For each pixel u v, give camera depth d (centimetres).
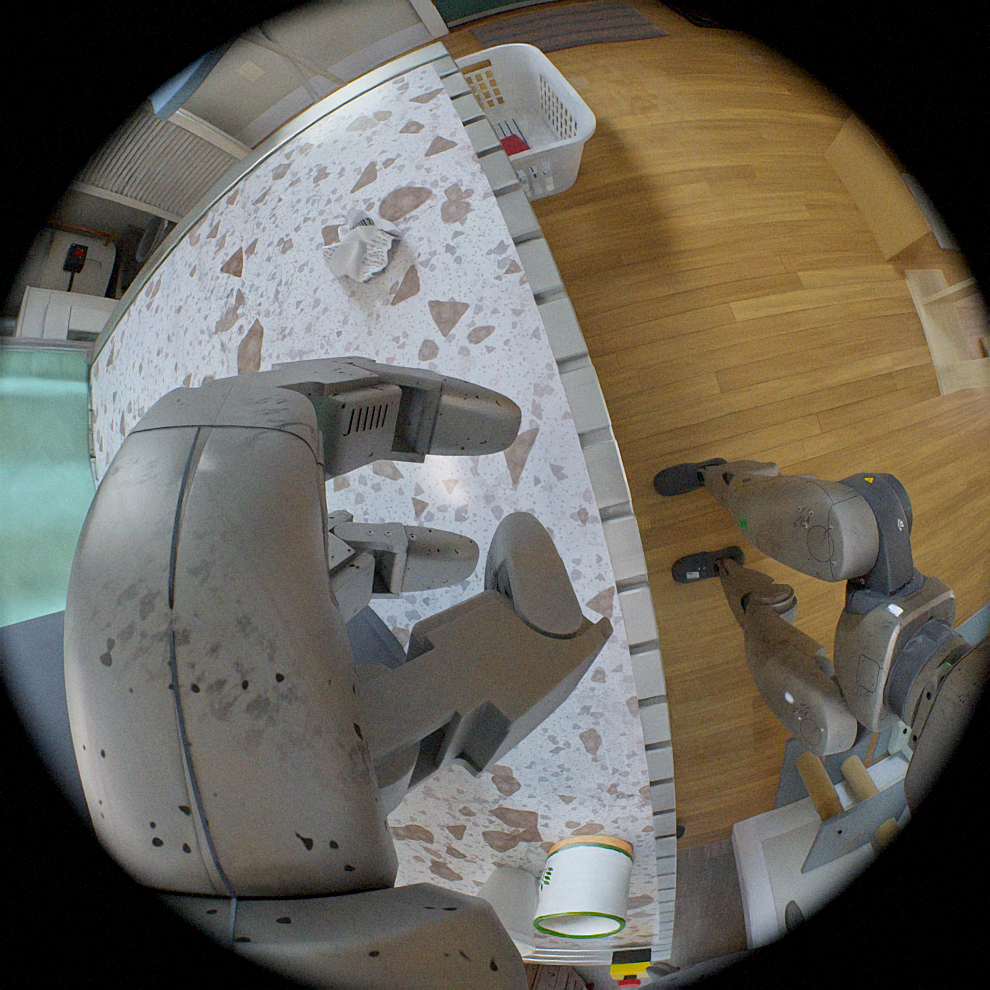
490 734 5.8
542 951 33.4
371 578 12.4
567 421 23.4
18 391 27.4
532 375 23.6
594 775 25.9
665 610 95.4
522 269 22.8
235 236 29.2
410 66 21.9
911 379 65.0
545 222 90.3
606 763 25.5
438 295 24.4
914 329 61.5
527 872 29.4
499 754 6.3
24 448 29.9
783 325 77.3
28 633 7.7
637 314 88.2
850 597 24.3
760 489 37.5
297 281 27.4
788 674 34.5
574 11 66.4
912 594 17.9
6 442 25.7
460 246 23.6
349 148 24.7
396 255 24.8
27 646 6.9
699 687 94.8
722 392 85.1
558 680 6.1
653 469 92.3
